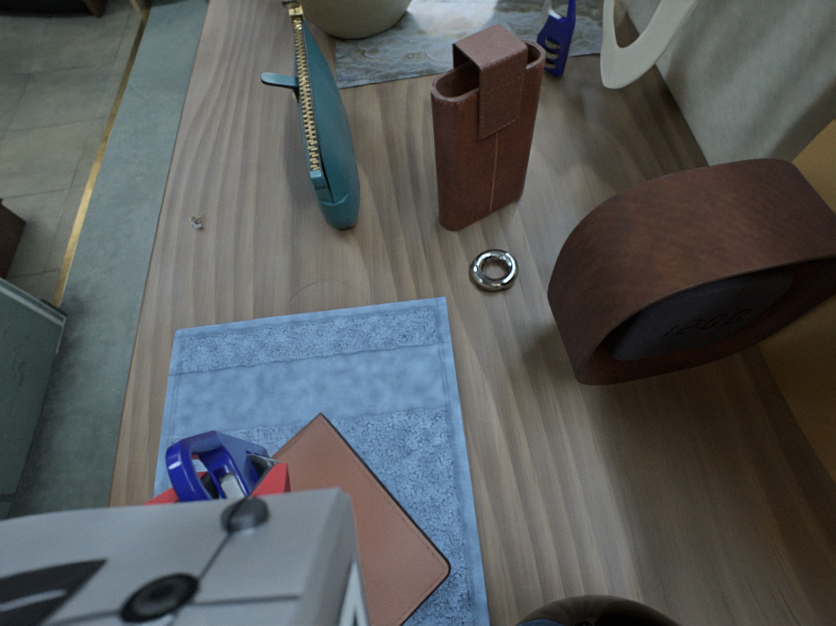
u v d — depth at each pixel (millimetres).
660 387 278
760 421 262
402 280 329
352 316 315
